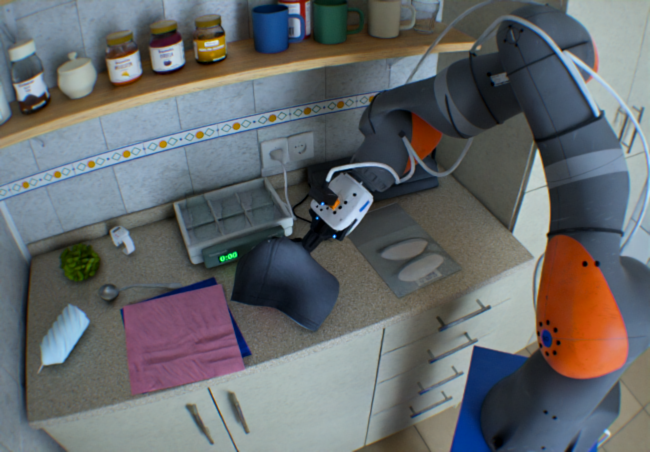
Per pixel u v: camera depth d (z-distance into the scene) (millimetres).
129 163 1112
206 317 982
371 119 904
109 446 919
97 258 1079
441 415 1708
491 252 1147
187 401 919
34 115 781
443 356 1196
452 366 1369
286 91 1186
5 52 787
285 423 1155
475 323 1250
